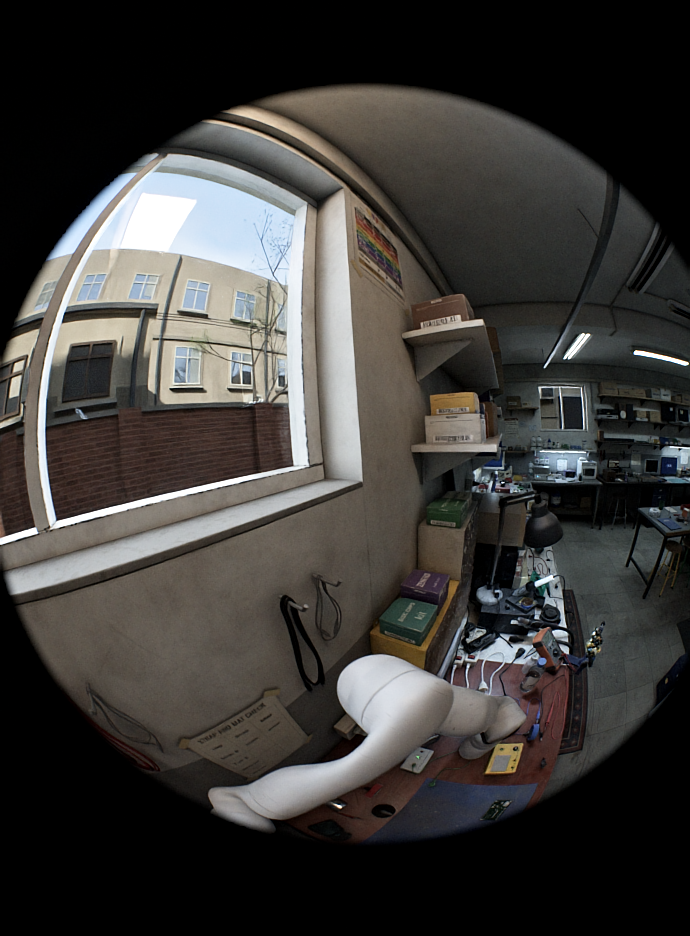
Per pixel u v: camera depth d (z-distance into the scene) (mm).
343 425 477
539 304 1411
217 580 220
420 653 421
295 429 491
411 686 141
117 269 2560
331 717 364
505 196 444
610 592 1286
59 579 56
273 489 409
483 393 1544
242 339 7910
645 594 874
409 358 672
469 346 673
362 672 176
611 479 2380
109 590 107
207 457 2982
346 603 428
